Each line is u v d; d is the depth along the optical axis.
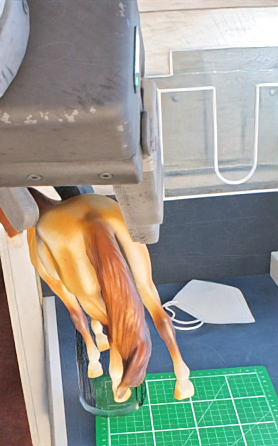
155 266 1.045
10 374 2.423
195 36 0.869
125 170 0.182
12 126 0.154
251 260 1.052
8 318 2.774
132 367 0.322
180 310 0.990
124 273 0.326
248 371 0.840
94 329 0.513
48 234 0.367
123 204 0.243
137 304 0.328
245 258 1.049
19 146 0.166
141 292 0.371
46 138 0.161
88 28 0.150
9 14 0.137
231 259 1.048
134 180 0.189
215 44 0.877
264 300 0.995
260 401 0.786
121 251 0.358
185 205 0.991
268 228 1.022
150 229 0.275
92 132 0.156
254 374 0.833
